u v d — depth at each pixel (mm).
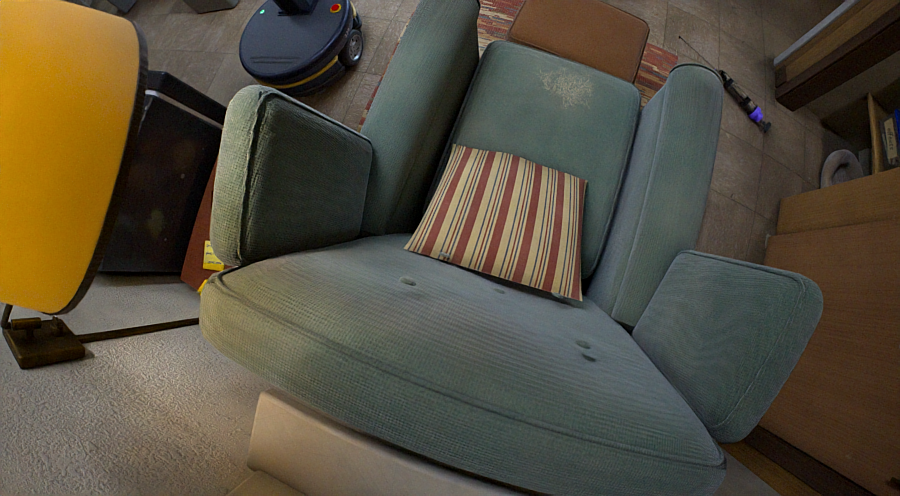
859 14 519
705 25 1234
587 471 262
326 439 353
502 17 1348
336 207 579
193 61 1562
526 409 291
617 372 395
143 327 540
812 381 692
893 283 459
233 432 424
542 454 267
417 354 315
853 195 701
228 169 348
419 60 712
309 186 479
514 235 664
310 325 317
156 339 545
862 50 563
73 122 123
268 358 303
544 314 566
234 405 490
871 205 608
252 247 384
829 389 607
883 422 357
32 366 258
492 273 661
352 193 634
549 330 473
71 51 113
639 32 965
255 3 1530
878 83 651
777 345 272
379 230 754
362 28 1429
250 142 349
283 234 437
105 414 298
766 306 306
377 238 727
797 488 539
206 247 817
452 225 676
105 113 143
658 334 533
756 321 314
